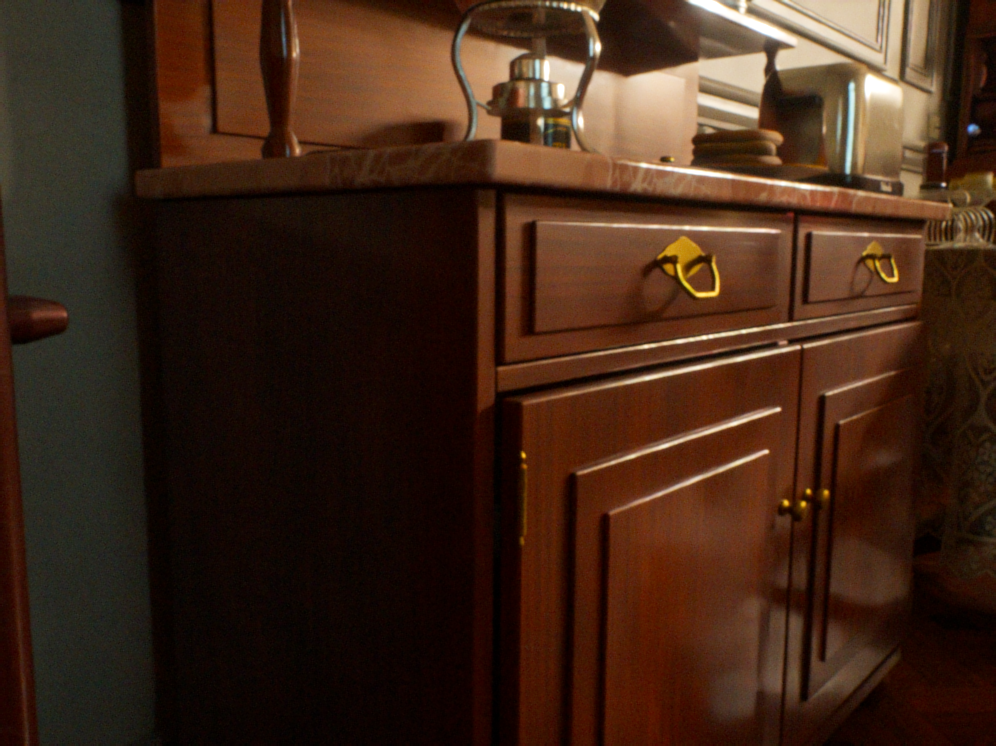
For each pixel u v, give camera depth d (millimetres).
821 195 1009
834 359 1109
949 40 2975
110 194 907
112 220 911
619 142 1460
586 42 1375
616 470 741
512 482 660
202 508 889
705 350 899
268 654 842
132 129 917
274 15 771
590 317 725
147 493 969
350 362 725
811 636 1125
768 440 968
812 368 1057
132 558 963
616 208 747
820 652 1155
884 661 1458
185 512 910
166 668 1007
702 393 856
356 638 756
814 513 1107
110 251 912
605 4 1264
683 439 825
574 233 697
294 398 776
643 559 779
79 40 869
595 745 758
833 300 1139
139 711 987
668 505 804
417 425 683
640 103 1496
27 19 832
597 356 754
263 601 838
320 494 767
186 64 884
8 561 200
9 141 830
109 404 927
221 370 843
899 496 1338
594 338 741
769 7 1959
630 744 793
